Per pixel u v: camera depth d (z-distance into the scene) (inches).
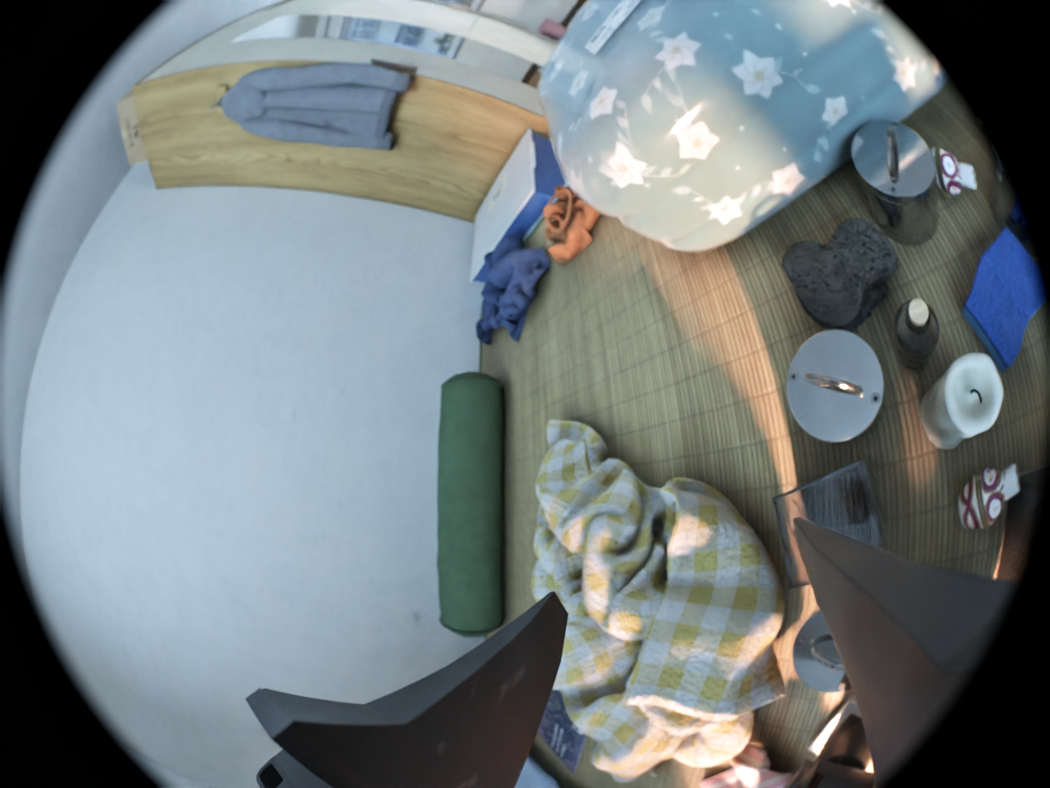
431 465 40.02
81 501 12.65
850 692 3.95
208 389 28.27
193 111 16.78
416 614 33.44
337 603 29.58
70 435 13.14
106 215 17.60
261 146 28.88
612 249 20.46
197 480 25.11
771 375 10.67
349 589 30.85
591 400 21.28
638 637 9.86
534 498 26.41
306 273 37.97
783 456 9.85
